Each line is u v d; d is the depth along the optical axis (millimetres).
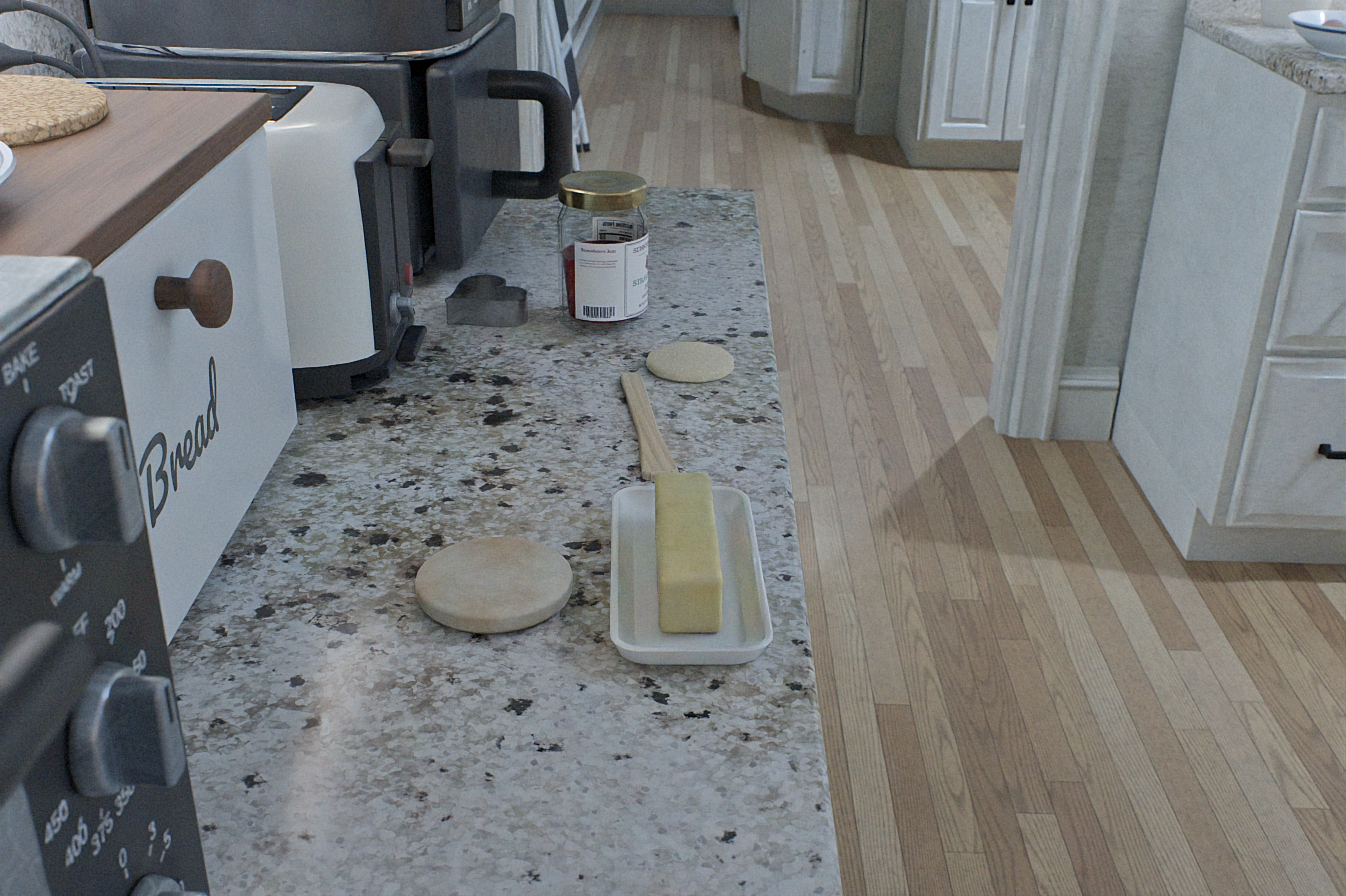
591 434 903
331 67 1075
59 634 247
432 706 638
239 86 962
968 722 2132
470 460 866
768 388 977
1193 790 1996
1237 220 2383
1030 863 1856
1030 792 1986
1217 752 2076
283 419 850
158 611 422
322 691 647
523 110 2782
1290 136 2181
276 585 730
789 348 3517
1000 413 3052
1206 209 2528
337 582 734
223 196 726
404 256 1000
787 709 640
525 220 1333
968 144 5152
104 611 384
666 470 845
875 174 5083
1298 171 2185
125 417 393
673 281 1180
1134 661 2288
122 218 582
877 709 2158
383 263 920
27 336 337
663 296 1145
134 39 1081
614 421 922
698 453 881
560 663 670
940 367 3420
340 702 639
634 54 7185
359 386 938
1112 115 2757
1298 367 2316
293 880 536
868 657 2285
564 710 637
